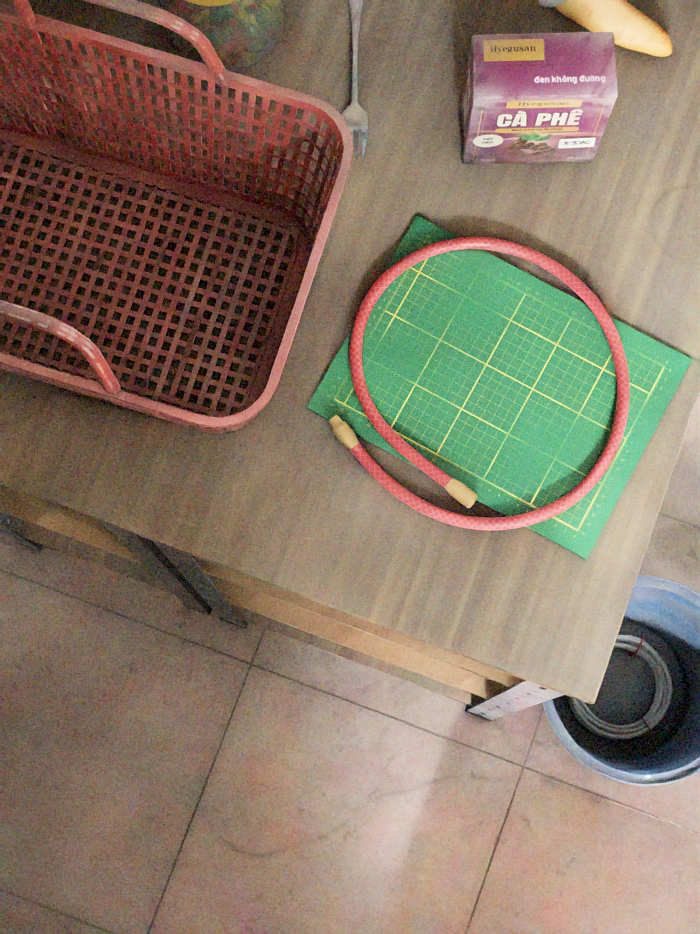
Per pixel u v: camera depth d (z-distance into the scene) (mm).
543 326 1471
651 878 2329
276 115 1328
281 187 1501
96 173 1500
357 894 2324
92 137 1471
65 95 1411
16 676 2386
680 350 1470
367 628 1743
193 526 1436
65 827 2342
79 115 1515
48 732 2370
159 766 2360
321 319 1475
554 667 1411
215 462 1448
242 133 1375
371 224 1494
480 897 2323
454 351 1466
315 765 2361
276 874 2329
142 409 1393
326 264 1486
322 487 1443
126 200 1495
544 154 1486
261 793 2352
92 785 2354
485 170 1505
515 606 1422
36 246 1489
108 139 1471
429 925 2315
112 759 2362
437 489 1443
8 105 1517
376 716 2375
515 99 1363
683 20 1537
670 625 2324
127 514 1438
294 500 1441
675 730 2353
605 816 2347
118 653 2393
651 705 2368
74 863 2331
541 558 1431
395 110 1517
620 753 2362
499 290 1478
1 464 1447
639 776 2135
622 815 2347
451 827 2343
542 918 2317
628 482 1445
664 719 2372
